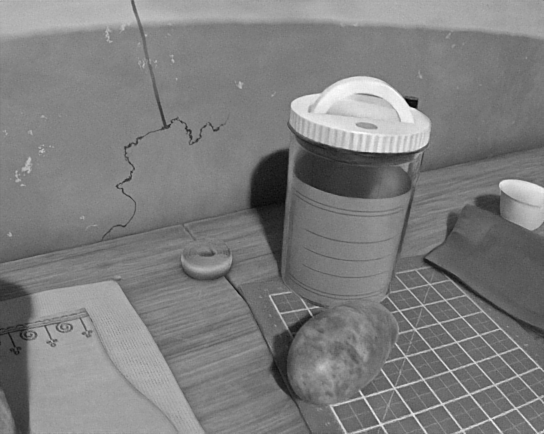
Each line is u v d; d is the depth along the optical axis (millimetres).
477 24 636
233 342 368
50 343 331
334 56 536
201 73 464
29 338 332
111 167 458
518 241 479
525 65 741
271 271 455
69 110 412
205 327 380
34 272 425
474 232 511
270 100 519
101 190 463
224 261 438
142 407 288
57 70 391
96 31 394
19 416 272
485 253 490
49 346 328
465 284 435
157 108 457
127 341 348
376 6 534
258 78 499
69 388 297
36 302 375
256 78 498
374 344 308
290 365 297
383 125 345
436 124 681
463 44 639
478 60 670
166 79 448
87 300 385
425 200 616
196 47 449
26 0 352
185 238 497
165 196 505
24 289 402
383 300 419
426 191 641
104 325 360
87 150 438
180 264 455
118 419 278
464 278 440
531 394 323
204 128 493
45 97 396
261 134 533
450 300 423
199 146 499
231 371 341
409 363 351
